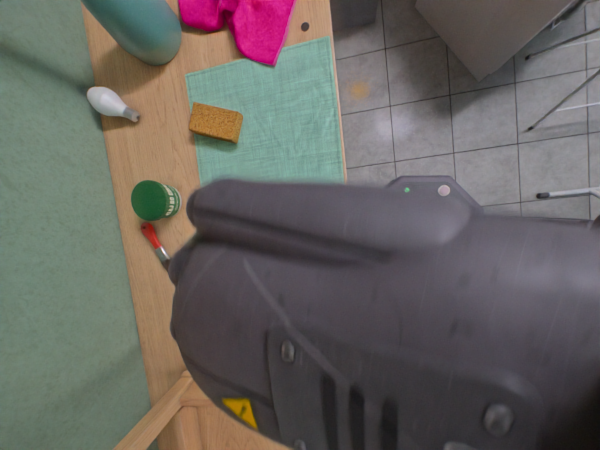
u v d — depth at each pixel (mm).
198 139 543
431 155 1244
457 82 1192
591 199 1142
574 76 1108
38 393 422
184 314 59
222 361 54
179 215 571
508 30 905
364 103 1275
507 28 903
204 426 590
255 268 50
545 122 1145
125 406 575
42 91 474
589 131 1119
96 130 574
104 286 555
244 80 512
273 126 511
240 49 494
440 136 1228
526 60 1134
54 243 468
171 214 549
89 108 563
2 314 389
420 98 1227
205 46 521
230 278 52
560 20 1098
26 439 401
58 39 512
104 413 527
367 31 1240
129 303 613
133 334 616
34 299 430
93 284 532
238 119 499
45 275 449
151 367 627
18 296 410
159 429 470
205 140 540
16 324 404
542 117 1075
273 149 516
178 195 554
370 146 1291
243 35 485
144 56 500
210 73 524
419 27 1198
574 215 1160
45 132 472
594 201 1141
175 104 546
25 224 428
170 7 497
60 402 452
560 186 1159
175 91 543
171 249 584
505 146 1183
